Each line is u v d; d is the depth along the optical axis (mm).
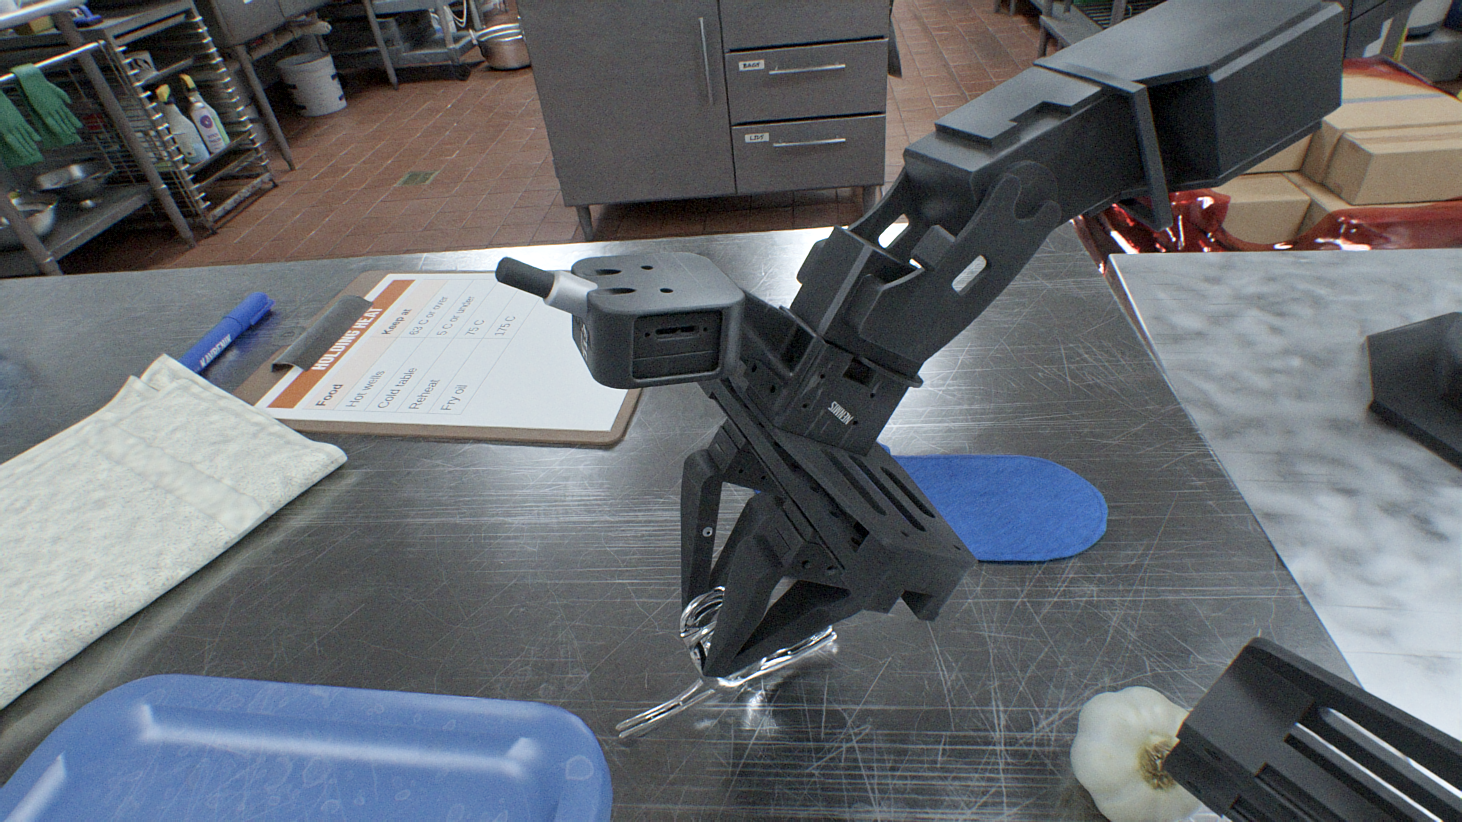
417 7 4556
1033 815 300
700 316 228
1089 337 538
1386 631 419
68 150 3385
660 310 219
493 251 745
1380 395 550
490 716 241
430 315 650
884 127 2440
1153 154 236
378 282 711
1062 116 243
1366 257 707
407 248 2944
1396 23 2691
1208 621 357
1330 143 1494
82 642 403
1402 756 303
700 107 2442
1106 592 375
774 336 264
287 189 3589
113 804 240
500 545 441
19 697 392
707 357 235
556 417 522
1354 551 461
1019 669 348
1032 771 313
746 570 275
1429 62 3144
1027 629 364
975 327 562
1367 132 1462
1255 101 230
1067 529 405
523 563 428
